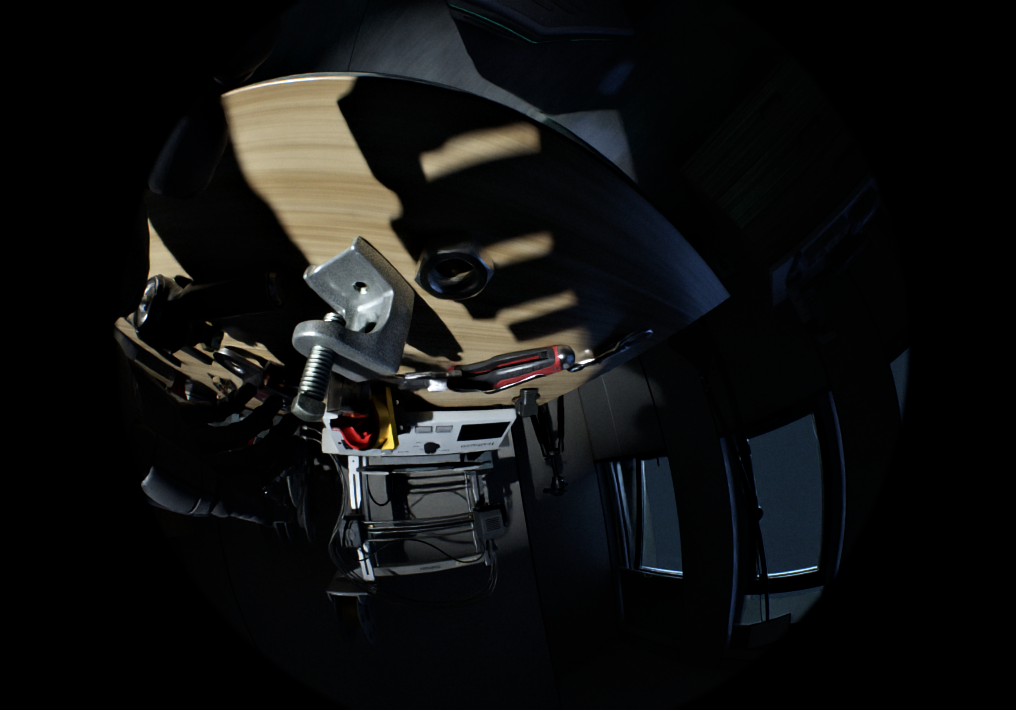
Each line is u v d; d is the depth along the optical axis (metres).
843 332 0.262
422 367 0.184
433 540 0.612
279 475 0.083
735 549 0.507
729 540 0.543
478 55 0.303
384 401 0.204
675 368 1.094
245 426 0.081
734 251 0.766
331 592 0.217
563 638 0.707
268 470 0.078
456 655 0.333
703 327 0.744
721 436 0.781
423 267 0.077
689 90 0.326
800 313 0.354
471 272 0.095
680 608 0.575
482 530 0.444
